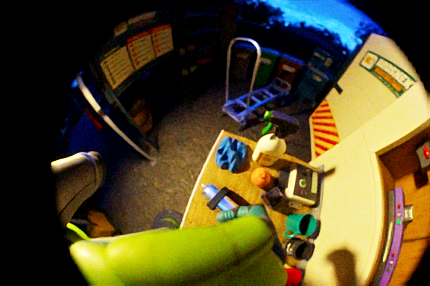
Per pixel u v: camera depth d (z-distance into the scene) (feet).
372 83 0.740
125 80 1.106
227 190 1.134
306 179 1.295
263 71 5.750
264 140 1.097
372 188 0.585
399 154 0.411
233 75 6.602
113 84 0.783
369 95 0.926
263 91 5.432
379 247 0.309
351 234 0.639
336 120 2.087
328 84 6.090
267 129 0.924
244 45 4.222
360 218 0.618
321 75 4.485
